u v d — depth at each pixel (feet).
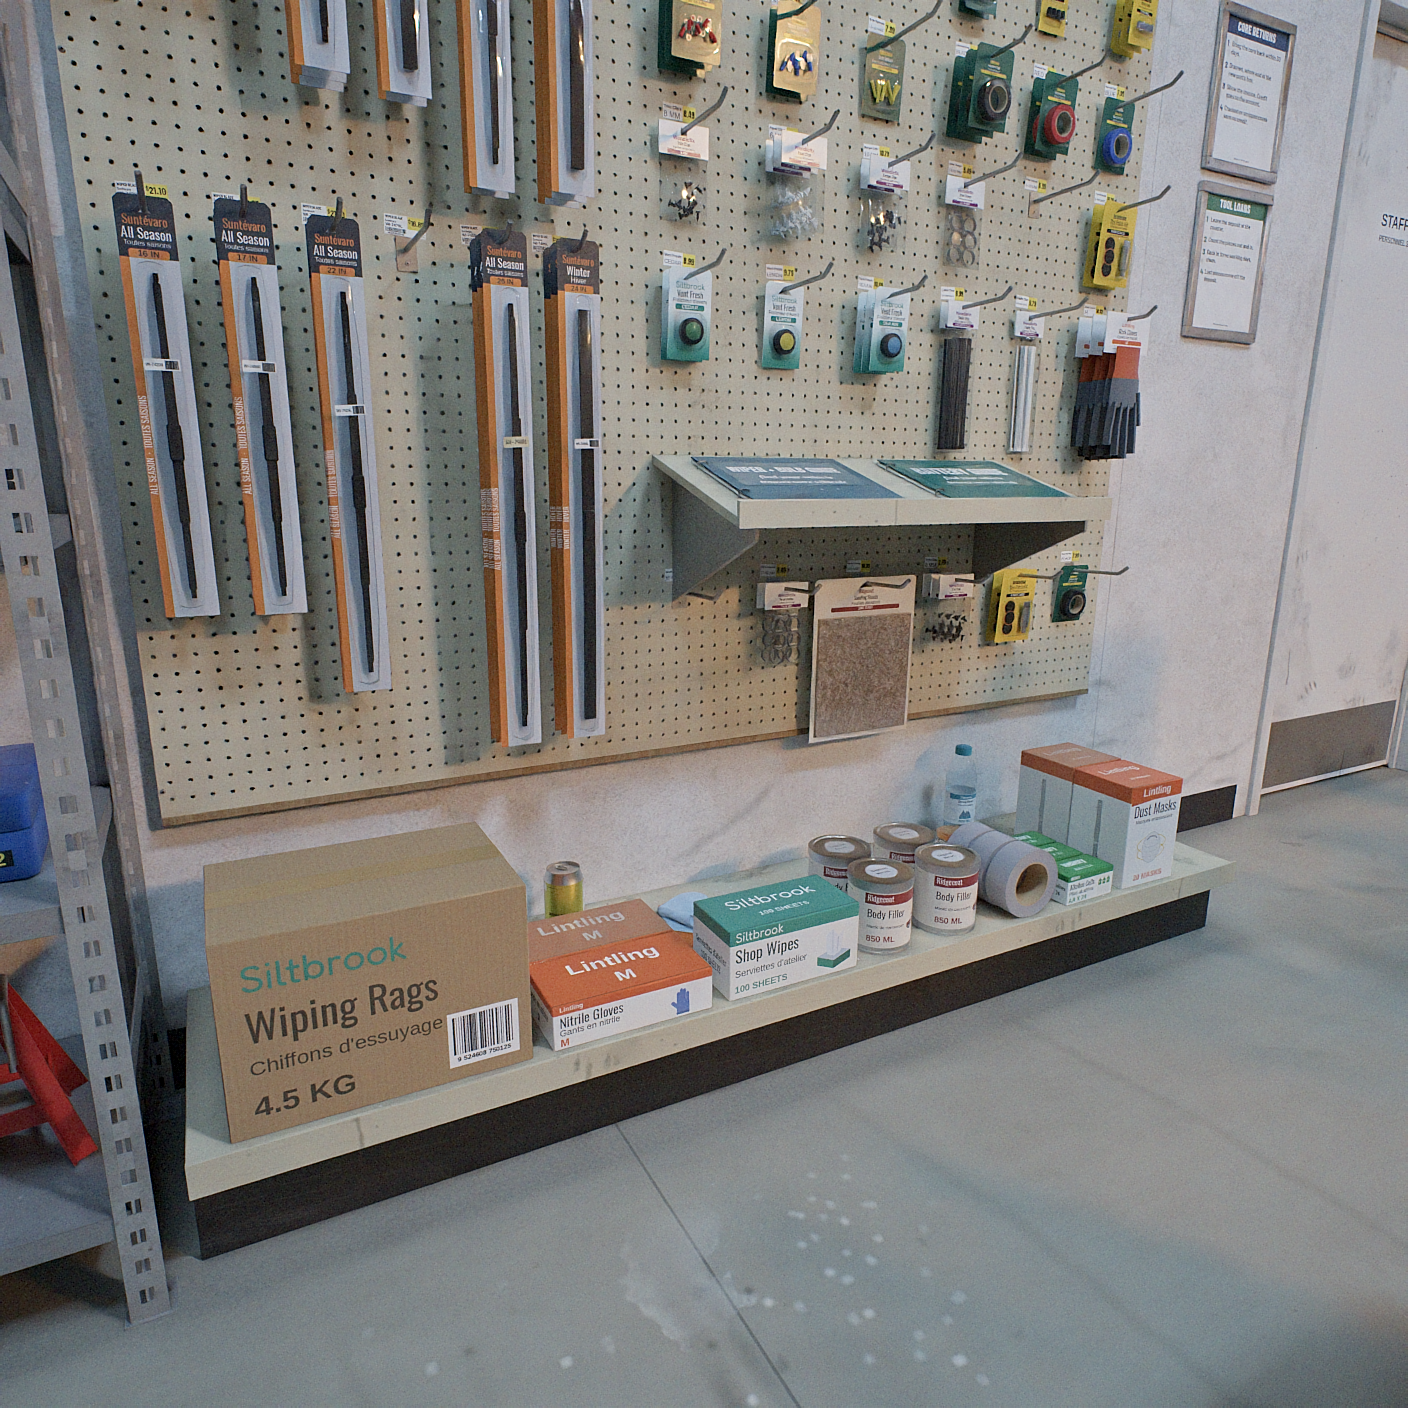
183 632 4.229
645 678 5.364
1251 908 6.763
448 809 5.070
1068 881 5.561
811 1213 3.944
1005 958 5.560
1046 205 5.994
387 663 4.458
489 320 4.198
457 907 3.789
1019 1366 3.272
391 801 4.916
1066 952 5.819
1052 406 6.375
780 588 5.480
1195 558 7.542
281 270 4.112
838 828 6.385
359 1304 3.498
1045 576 6.165
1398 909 6.763
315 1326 3.407
